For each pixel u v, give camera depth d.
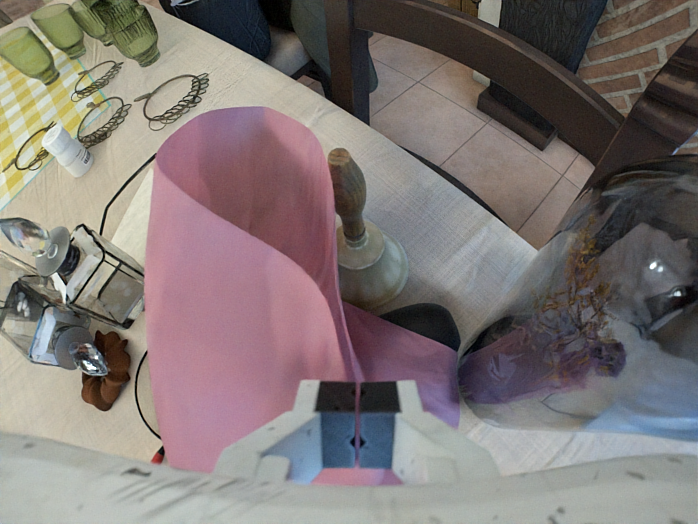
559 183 1.191
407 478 0.078
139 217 0.417
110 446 0.308
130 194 0.436
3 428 0.330
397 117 1.408
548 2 0.804
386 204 0.371
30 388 0.346
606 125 0.262
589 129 0.282
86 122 0.530
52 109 0.583
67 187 0.471
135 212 0.421
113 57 0.617
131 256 0.395
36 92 0.634
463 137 1.325
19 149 0.550
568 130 0.307
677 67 0.195
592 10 0.748
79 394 0.335
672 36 0.727
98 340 0.335
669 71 0.196
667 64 0.198
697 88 0.189
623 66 0.853
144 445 0.305
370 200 0.376
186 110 0.484
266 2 1.143
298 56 1.016
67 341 0.298
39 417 0.330
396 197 0.372
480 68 0.357
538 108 0.327
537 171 1.223
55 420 0.326
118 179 0.452
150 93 0.517
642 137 0.231
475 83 1.437
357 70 0.489
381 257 0.296
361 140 0.406
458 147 1.309
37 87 0.643
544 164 1.231
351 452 0.084
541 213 1.156
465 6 1.382
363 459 0.084
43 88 0.634
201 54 0.542
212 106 0.477
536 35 0.921
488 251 0.334
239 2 0.782
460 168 1.271
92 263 0.287
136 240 0.403
